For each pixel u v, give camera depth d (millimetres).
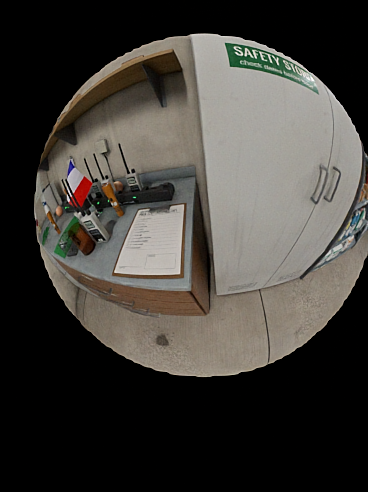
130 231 434
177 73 419
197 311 581
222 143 260
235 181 317
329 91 99
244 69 156
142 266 320
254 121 229
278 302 817
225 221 400
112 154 655
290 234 464
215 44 109
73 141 513
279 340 507
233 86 185
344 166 269
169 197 566
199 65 154
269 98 194
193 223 479
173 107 537
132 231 433
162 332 703
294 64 98
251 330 673
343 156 247
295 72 125
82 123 477
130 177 530
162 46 257
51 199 559
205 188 835
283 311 735
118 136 594
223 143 260
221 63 150
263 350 471
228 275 661
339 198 358
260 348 501
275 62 123
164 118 568
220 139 255
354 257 757
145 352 486
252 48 103
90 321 548
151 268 315
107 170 714
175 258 339
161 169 744
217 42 103
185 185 679
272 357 339
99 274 291
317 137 232
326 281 783
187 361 466
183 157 706
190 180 722
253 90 187
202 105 211
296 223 425
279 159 280
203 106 212
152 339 631
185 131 619
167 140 642
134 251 362
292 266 690
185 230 427
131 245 382
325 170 263
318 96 152
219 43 106
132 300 481
